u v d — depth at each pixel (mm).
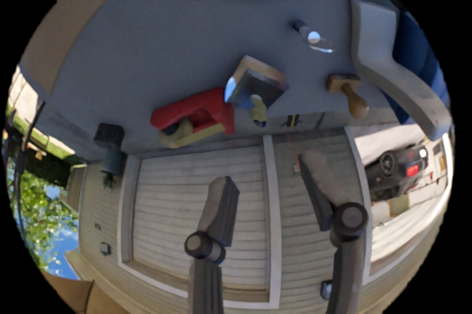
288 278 1015
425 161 1117
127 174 2188
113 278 1325
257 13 102
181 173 2176
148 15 92
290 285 962
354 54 112
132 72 159
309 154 58
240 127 1641
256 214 1643
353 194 1195
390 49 70
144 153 2343
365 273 647
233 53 151
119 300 927
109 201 2089
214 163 2101
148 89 195
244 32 124
